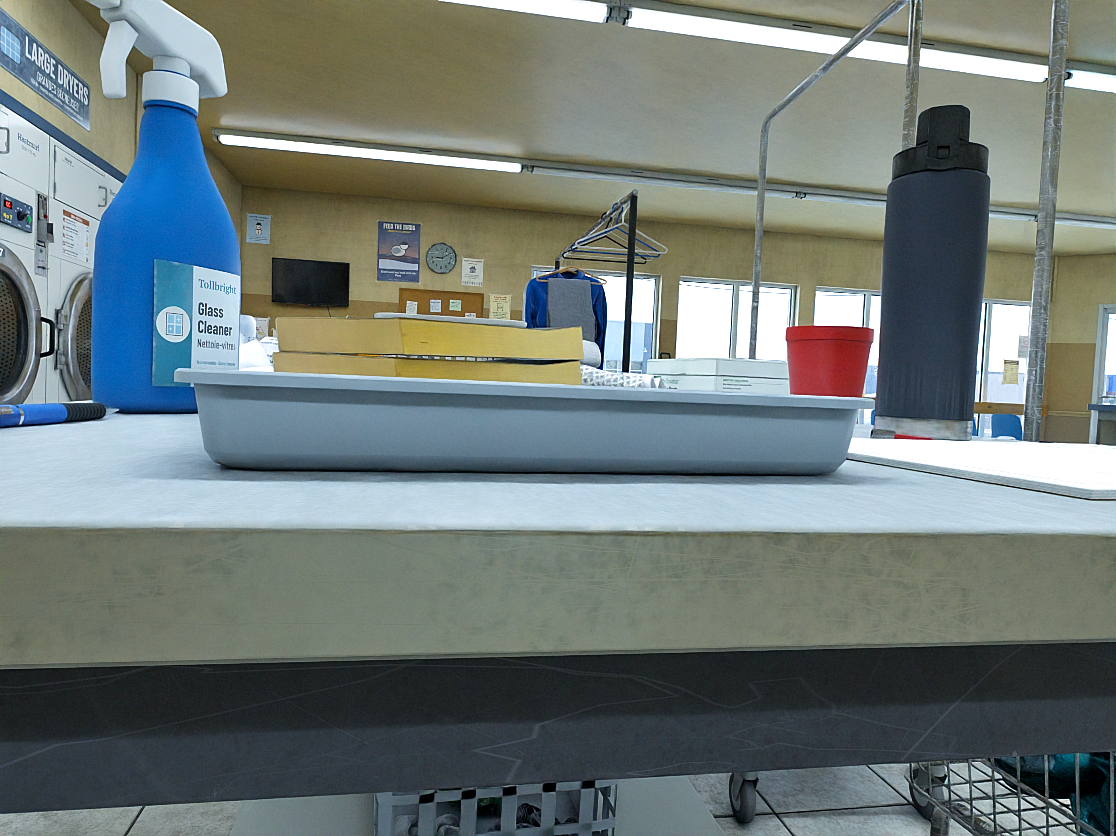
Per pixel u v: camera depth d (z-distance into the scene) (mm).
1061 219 6856
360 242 7427
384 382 219
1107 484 254
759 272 2111
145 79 474
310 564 150
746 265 8182
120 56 444
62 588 142
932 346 552
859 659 218
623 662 205
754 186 6291
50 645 142
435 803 889
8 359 3478
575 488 216
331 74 4432
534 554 158
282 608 149
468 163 5857
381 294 7488
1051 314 8916
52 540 141
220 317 500
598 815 1112
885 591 174
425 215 7529
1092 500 241
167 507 159
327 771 192
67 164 3687
